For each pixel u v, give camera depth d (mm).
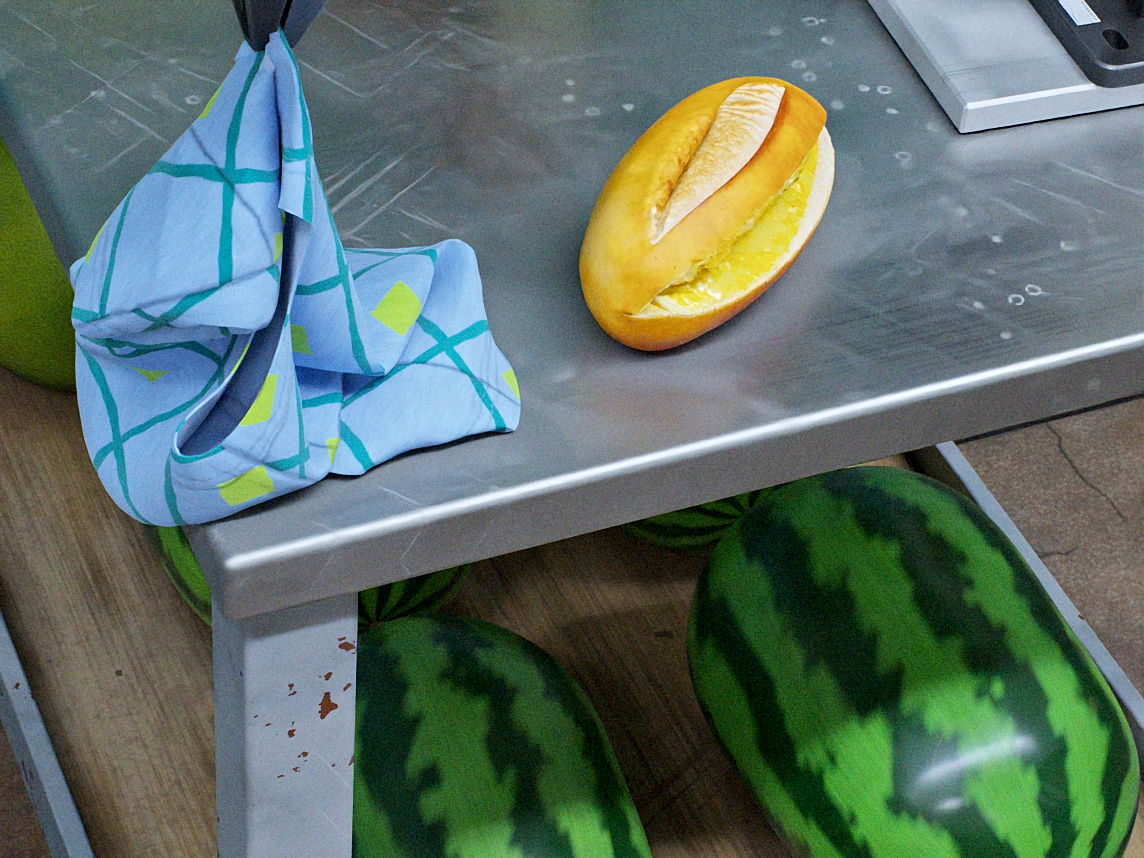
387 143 1087
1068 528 2057
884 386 1008
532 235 1054
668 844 1516
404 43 1134
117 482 959
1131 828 1425
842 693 1397
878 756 1380
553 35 1145
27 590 1615
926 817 1369
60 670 1574
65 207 1047
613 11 1160
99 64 1110
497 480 960
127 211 892
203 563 949
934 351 1023
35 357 1677
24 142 1077
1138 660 1969
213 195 863
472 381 974
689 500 993
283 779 1021
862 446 1012
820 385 1006
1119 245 1074
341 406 968
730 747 1460
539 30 1147
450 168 1079
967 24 1145
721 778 1552
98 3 1138
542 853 1325
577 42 1143
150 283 879
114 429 968
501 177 1077
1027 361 1023
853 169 1096
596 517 979
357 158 1079
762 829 1528
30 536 1646
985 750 1370
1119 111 1135
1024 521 2059
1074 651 1428
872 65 1146
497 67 1127
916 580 1417
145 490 940
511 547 972
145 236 881
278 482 923
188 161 869
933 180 1095
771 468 999
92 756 1532
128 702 1561
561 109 1110
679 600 1645
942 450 1709
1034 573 1476
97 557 1637
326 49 1128
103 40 1121
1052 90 1117
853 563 1424
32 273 1635
